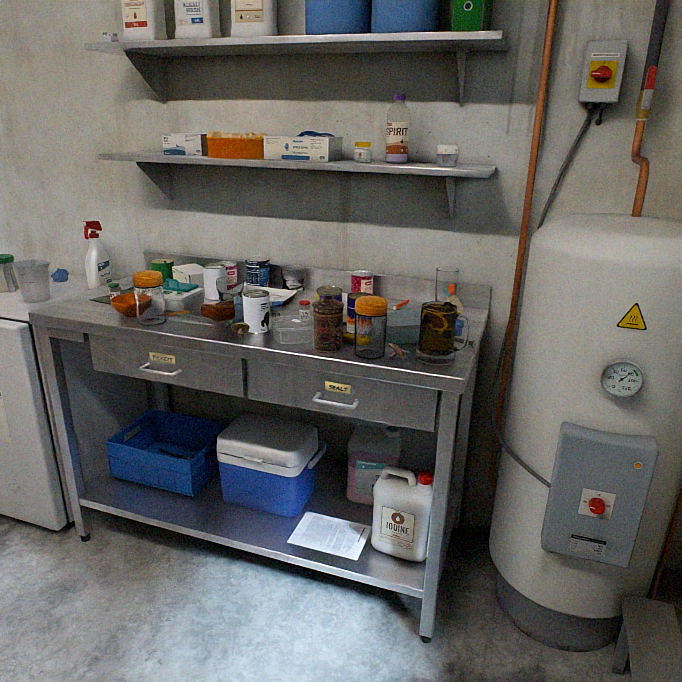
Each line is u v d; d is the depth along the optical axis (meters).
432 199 1.829
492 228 1.799
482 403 2.010
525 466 1.540
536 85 1.625
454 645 1.701
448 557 2.053
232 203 2.065
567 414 1.414
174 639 1.698
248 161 1.734
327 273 2.021
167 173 2.087
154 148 2.093
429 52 1.687
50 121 2.202
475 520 2.183
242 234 2.095
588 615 1.572
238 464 1.916
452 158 1.612
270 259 2.092
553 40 1.574
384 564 1.739
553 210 1.722
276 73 1.855
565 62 1.582
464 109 1.708
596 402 1.362
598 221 1.387
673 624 1.465
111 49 1.774
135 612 1.788
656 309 1.250
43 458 1.959
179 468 1.990
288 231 2.031
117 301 1.753
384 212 1.895
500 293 1.860
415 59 1.705
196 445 2.299
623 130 1.592
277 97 1.881
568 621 1.647
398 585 1.664
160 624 1.748
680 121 1.540
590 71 1.502
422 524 1.686
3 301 2.018
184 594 1.863
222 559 2.019
